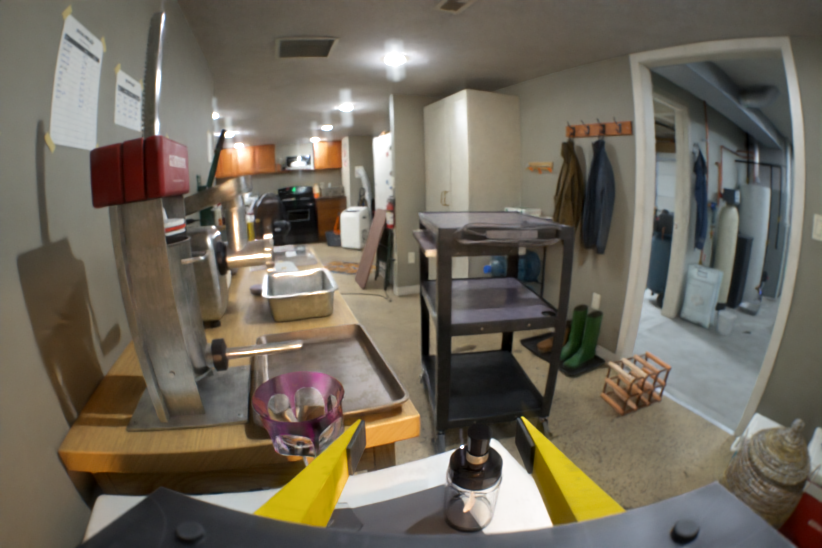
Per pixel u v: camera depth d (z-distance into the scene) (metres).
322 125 5.194
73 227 0.512
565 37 1.646
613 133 1.976
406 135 3.539
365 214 6.378
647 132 1.755
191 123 1.570
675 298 2.827
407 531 0.339
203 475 0.470
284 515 0.088
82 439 0.376
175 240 0.523
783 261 2.868
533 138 2.789
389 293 4.008
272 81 2.564
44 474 0.281
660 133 6.305
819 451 0.538
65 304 0.467
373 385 0.608
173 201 0.519
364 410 0.501
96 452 0.361
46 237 0.411
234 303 1.036
